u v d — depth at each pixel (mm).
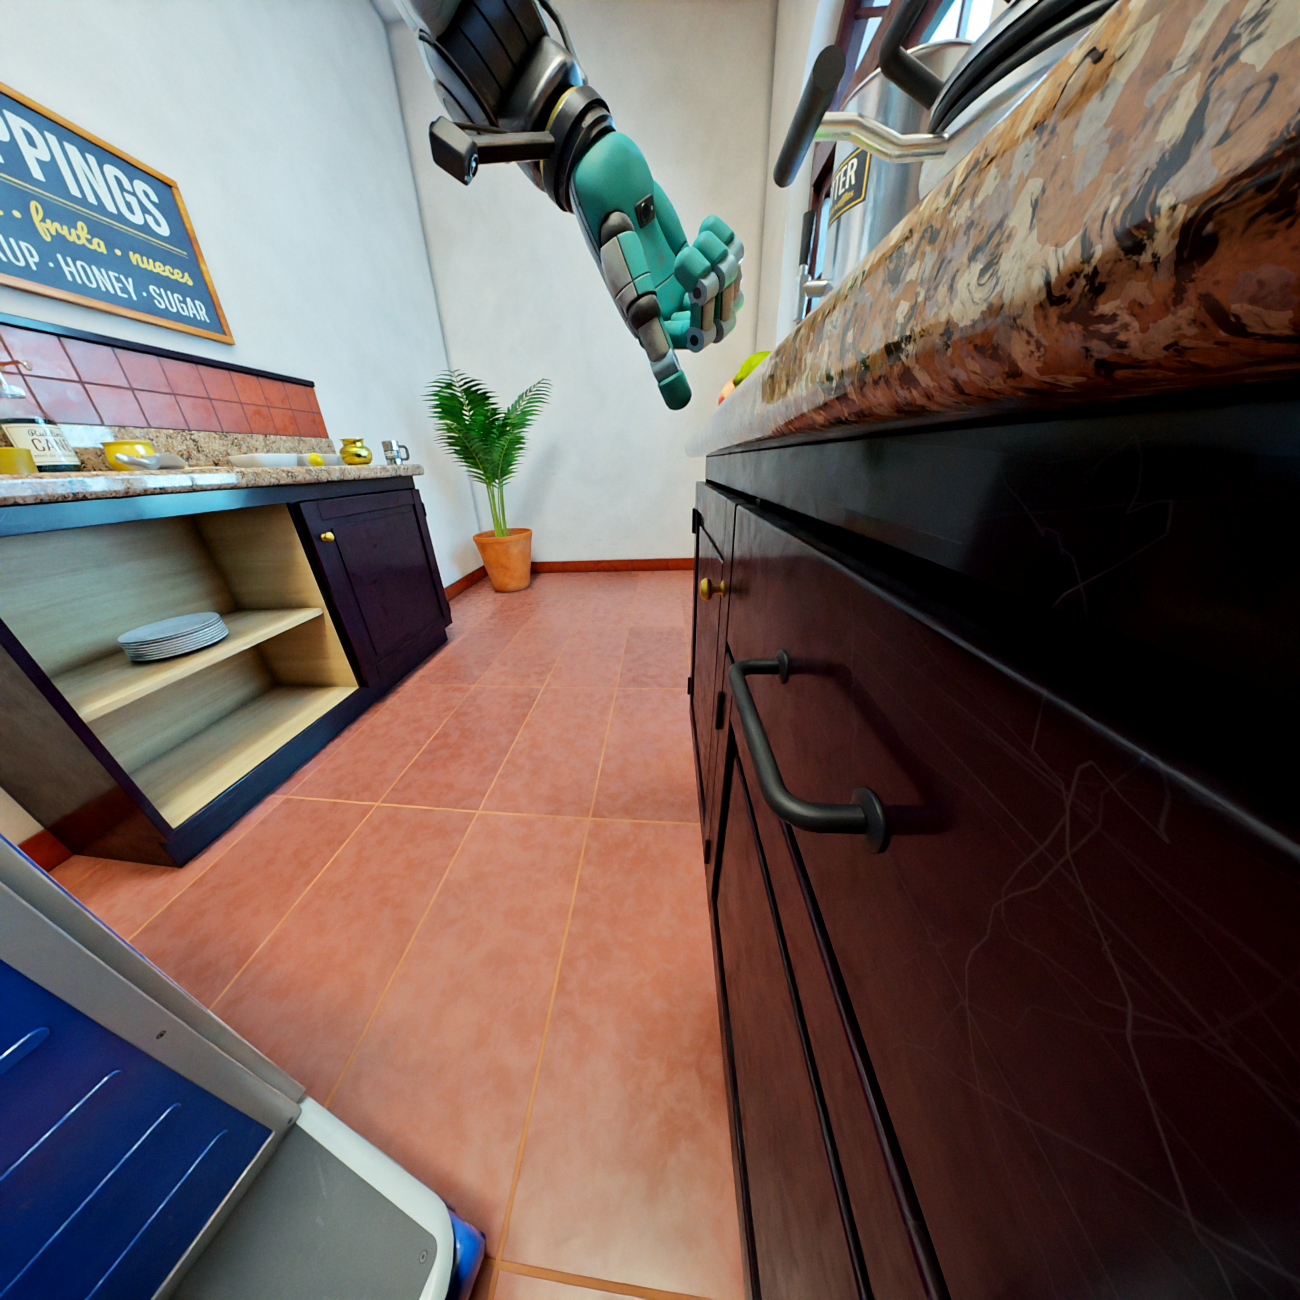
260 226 1331
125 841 826
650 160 2057
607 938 700
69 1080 240
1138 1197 55
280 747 1075
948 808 100
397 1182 352
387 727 1337
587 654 1792
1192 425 66
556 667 1690
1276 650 56
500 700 1468
